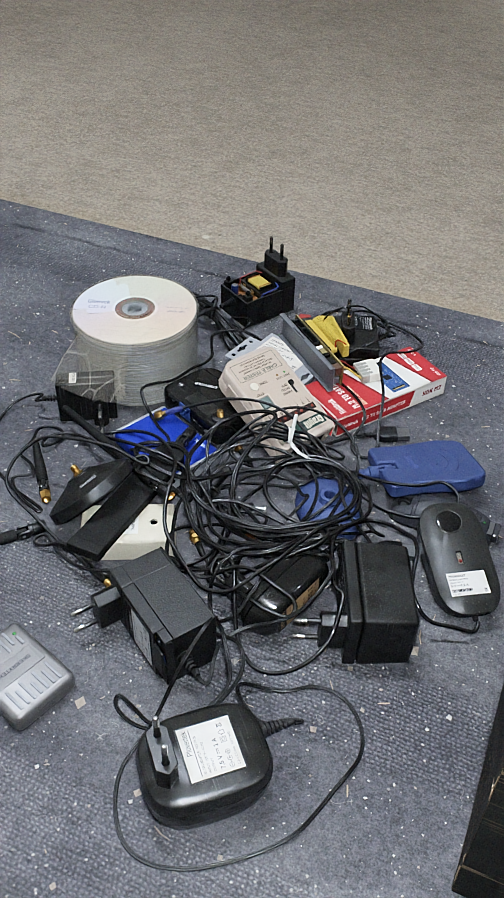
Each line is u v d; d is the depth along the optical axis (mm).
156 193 1203
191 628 598
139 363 819
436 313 985
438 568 671
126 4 1849
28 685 600
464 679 631
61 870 526
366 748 589
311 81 1534
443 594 658
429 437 827
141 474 712
